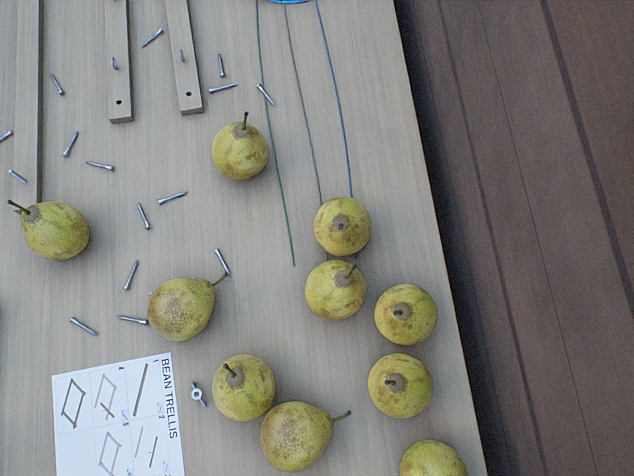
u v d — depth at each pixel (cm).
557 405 47.3
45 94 75.4
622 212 34.1
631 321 34.6
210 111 74.3
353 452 61.4
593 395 40.7
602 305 37.9
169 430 62.3
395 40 77.3
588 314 40.0
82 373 64.2
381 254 68.1
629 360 35.4
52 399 63.5
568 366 44.3
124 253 68.5
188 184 71.2
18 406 63.3
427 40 75.1
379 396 57.2
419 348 64.7
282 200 70.2
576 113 38.2
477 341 69.0
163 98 75.0
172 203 70.4
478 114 58.3
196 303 60.3
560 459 48.1
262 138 66.8
